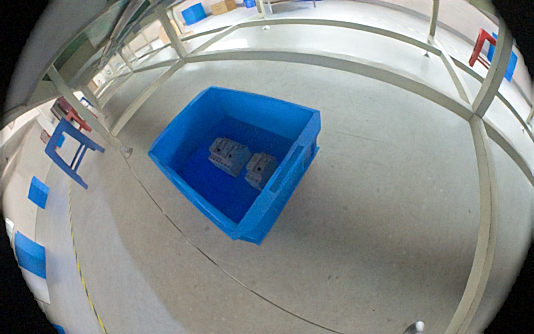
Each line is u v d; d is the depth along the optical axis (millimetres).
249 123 553
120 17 526
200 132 541
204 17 3485
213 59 663
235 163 431
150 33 5225
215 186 457
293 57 480
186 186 387
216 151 440
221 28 1013
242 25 927
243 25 924
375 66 357
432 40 475
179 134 473
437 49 401
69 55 307
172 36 624
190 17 3299
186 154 525
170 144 458
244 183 442
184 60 760
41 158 3273
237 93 444
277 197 271
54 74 174
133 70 1282
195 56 695
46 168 3801
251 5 2434
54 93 282
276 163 428
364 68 380
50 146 377
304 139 310
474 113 208
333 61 419
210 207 354
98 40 616
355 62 382
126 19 634
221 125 583
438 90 273
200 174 491
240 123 565
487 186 134
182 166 525
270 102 399
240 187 439
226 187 448
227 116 601
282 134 493
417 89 317
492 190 117
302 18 718
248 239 314
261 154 421
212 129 580
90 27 295
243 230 247
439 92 270
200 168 503
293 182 398
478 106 184
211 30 1063
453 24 882
